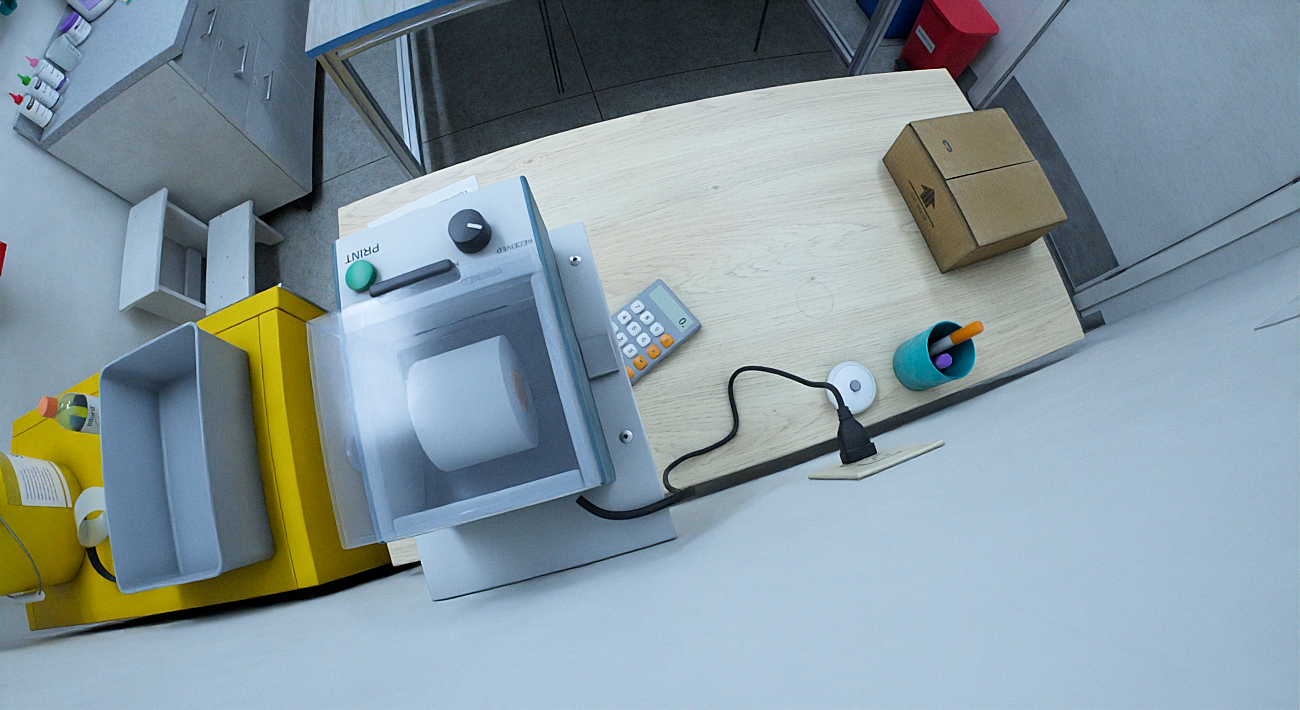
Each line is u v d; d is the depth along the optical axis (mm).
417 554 637
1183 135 970
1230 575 51
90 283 1010
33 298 795
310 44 872
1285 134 652
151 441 577
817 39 1874
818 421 678
